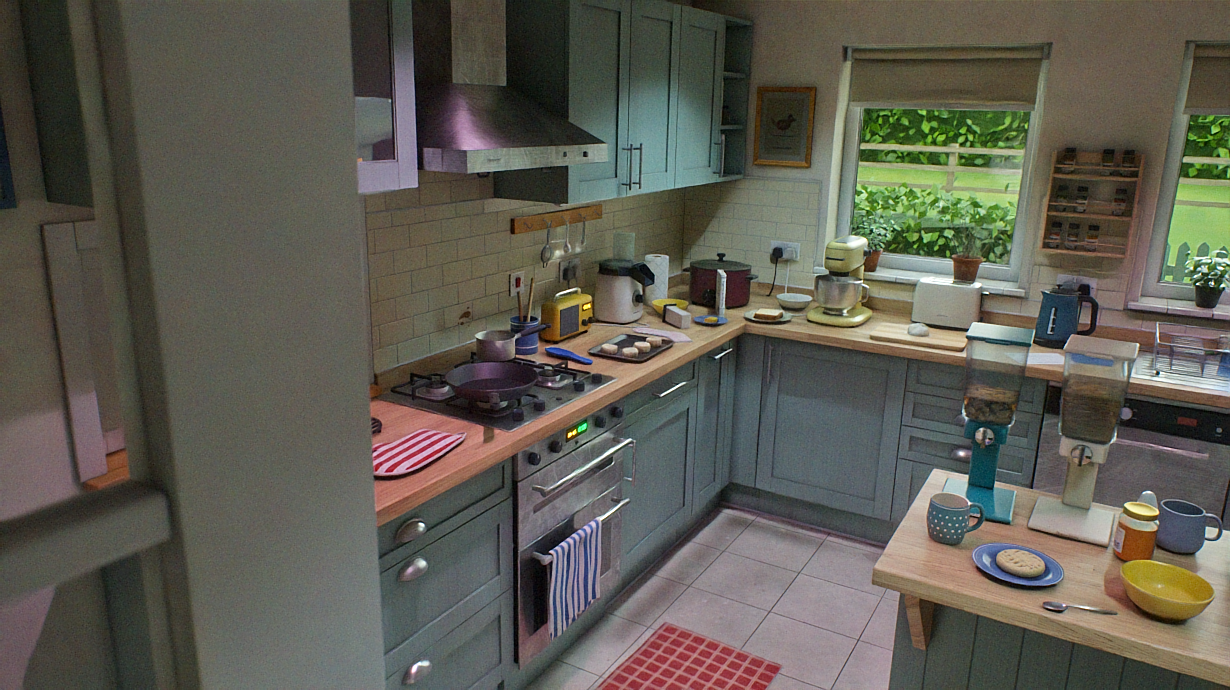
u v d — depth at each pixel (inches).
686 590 132.43
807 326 146.01
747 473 154.73
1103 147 136.35
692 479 141.45
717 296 153.41
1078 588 66.91
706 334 139.37
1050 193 139.52
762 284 169.41
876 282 158.46
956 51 145.65
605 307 144.19
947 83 148.77
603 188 123.87
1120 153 135.37
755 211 167.43
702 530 151.34
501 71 105.28
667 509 135.45
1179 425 118.56
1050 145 140.01
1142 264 137.01
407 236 108.95
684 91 140.81
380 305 106.73
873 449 142.26
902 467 140.09
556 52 112.62
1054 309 135.28
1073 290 135.93
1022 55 140.95
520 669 103.14
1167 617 62.02
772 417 149.94
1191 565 70.74
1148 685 70.30
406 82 88.17
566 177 115.93
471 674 96.37
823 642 120.27
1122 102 133.83
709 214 172.45
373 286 105.25
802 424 147.71
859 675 113.41
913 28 146.67
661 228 167.83
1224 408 115.70
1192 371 122.05
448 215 114.91
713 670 113.42
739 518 156.08
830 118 156.83
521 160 96.15
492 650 99.25
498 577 97.54
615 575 121.04
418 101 97.72
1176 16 128.18
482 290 123.42
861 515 148.15
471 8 99.08
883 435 140.58
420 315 113.15
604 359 124.38
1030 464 130.00
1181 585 65.04
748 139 165.48
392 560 81.87
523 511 98.59
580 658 115.59
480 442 92.97
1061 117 138.40
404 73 87.75
